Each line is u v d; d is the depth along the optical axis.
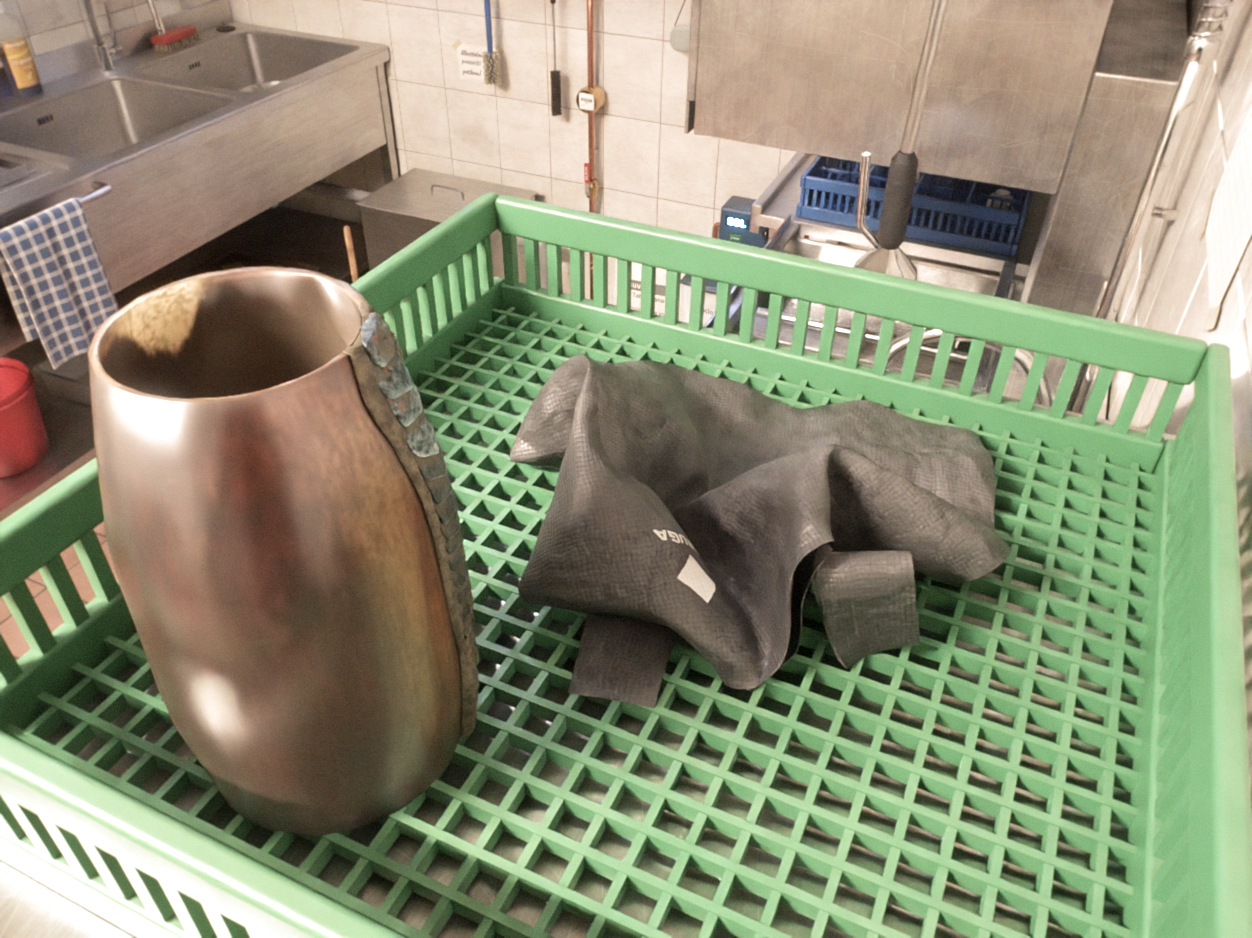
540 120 3.326
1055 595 0.542
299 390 0.297
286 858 0.414
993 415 0.641
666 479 0.549
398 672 0.363
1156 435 0.604
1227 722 0.354
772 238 2.171
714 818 0.417
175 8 3.383
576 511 0.481
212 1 3.507
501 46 3.230
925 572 0.510
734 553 0.510
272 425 0.296
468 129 3.463
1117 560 0.556
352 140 3.383
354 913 0.295
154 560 0.314
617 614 0.475
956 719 0.461
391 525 0.335
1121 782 0.439
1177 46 1.386
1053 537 0.561
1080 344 0.590
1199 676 0.389
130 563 0.324
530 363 0.723
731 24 1.440
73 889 0.384
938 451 0.591
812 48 1.413
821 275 0.637
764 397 0.648
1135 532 0.564
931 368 1.986
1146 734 0.444
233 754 0.363
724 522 0.510
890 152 1.451
